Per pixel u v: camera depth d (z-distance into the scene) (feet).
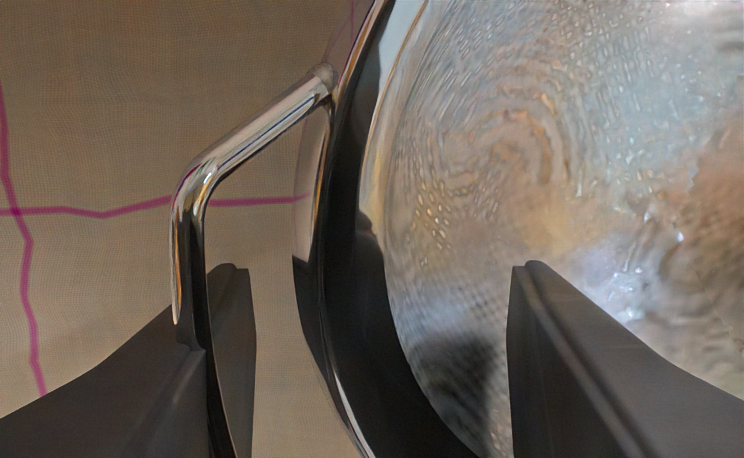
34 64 0.513
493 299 0.491
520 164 0.499
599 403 0.315
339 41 0.379
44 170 0.536
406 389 0.427
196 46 0.511
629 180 0.520
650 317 0.521
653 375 0.329
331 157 0.380
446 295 0.473
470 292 0.483
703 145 0.524
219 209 0.547
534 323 0.398
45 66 0.514
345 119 0.377
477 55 0.467
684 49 0.510
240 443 0.434
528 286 0.427
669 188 0.524
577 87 0.503
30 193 0.541
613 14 0.495
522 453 0.439
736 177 0.526
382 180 0.399
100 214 0.547
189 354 0.359
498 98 0.484
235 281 0.438
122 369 0.340
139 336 0.369
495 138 0.489
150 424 0.305
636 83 0.512
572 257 0.513
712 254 0.527
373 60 0.373
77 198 0.543
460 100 0.469
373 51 0.372
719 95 0.519
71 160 0.534
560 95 0.501
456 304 0.476
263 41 0.511
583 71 0.502
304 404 0.595
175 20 0.506
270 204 0.546
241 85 0.519
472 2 0.447
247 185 0.542
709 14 0.505
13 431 0.296
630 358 0.343
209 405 0.367
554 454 0.375
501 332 0.491
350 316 0.400
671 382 0.324
